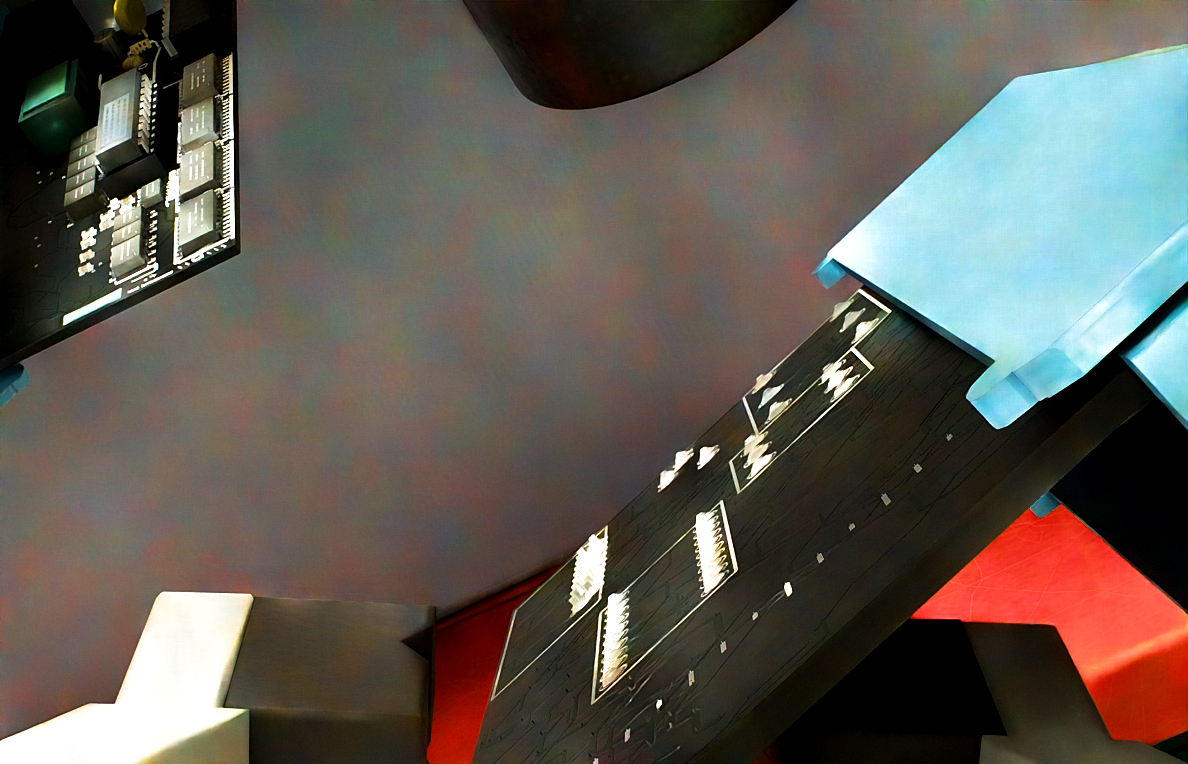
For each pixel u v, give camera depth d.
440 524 0.510
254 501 0.502
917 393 0.140
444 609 0.525
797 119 0.474
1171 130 0.123
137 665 0.124
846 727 0.121
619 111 0.468
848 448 0.143
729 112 0.471
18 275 0.380
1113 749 0.120
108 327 0.479
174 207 0.374
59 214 0.391
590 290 0.487
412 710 0.121
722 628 0.127
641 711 0.126
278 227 0.472
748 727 0.107
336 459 0.500
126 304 0.359
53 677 0.518
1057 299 0.109
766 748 0.116
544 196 0.476
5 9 0.442
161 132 0.392
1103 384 0.106
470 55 0.459
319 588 0.515
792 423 0.169
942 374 0.139
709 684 0.118
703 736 0.110
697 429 0.506
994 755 0.120
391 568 0.514
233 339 0.483
